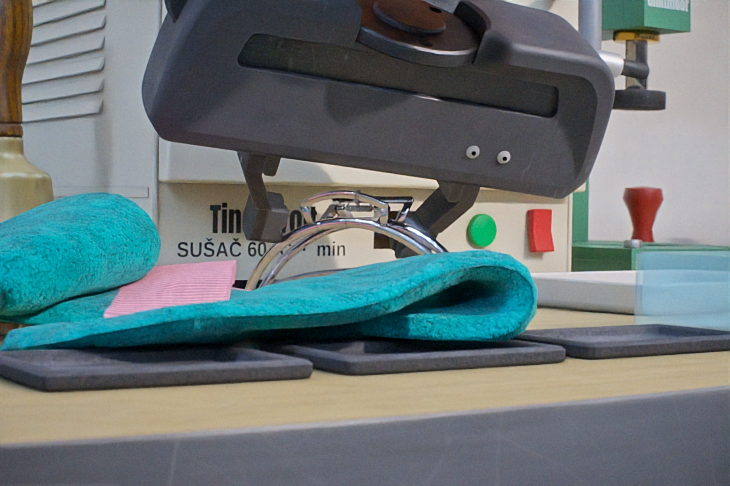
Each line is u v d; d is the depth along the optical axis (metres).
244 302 0.411
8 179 0.665
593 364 0.433
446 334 0.443
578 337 0.500
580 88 0.628
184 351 0.418
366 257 0.765
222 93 0.592
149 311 0.403
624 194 1.173
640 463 0.364
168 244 0.702
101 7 0.749
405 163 0.631
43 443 0.277
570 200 0.840
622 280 0.753
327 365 0.404
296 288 0.444
